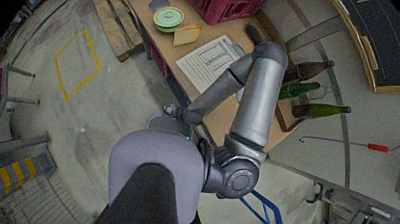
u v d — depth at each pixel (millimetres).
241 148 249
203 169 228
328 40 334
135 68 1119
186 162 214
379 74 195
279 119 638
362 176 473
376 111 289
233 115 592
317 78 518
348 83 372
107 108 1109
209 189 256
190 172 214
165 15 367
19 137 690
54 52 736
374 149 331
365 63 207
